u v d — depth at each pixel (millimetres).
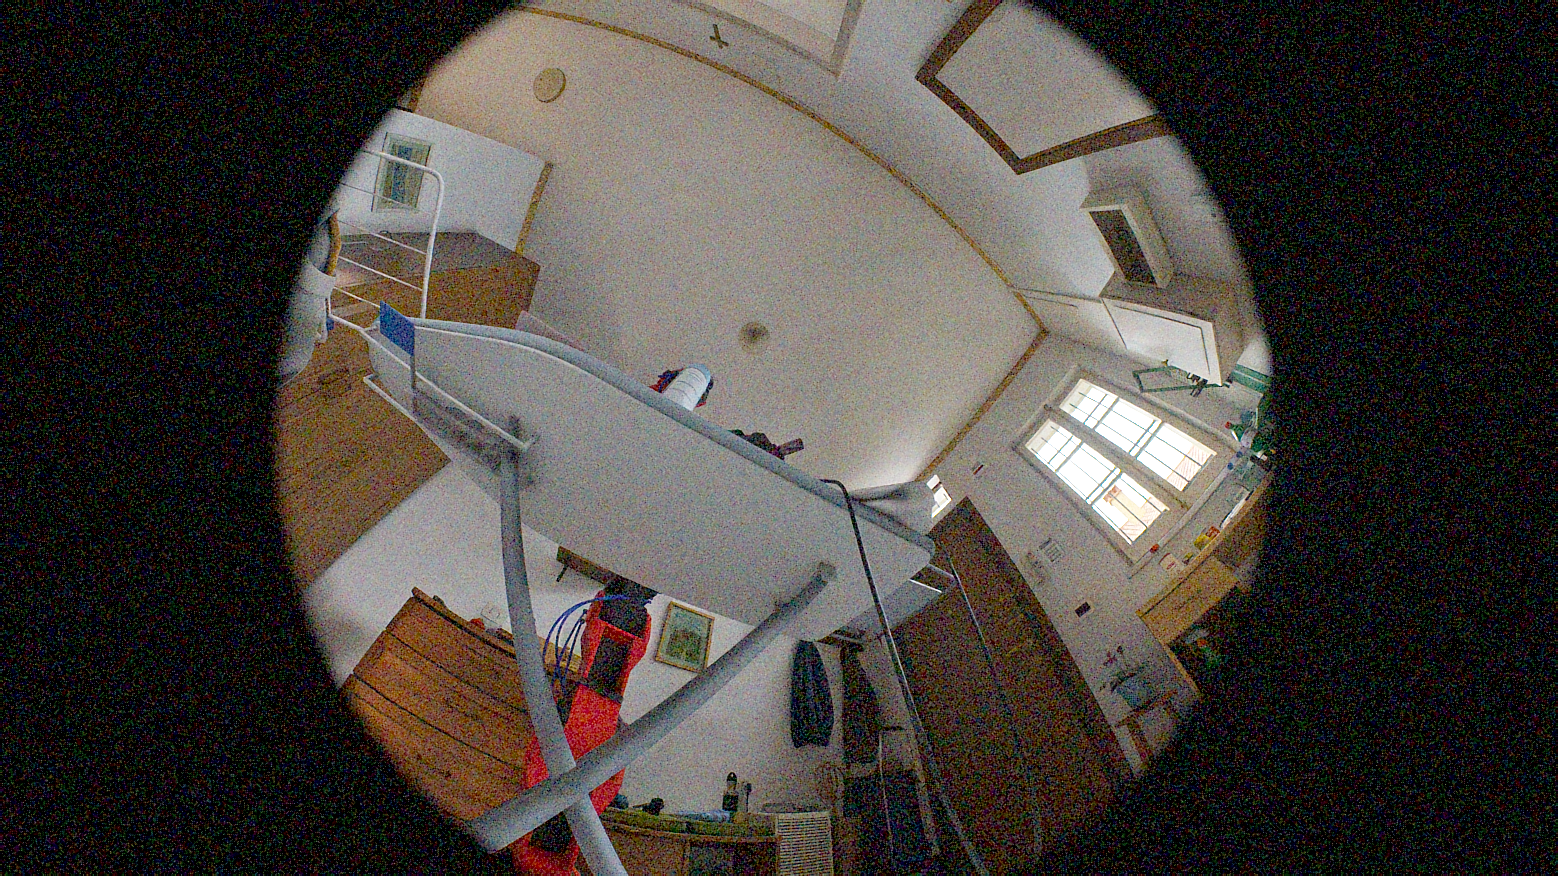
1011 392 2090
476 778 397
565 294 1942
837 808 1067
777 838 660
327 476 564
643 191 1632
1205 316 466
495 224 1365
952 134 911
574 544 471
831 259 1862
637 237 1781
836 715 1584
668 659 1407
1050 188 796
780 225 1763
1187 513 728
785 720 1426
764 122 1433
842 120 1279
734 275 1923
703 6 706
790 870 612
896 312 2016
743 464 382
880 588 511
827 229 1768
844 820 849
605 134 1415
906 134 1103
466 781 373
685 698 224
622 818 544
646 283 1936
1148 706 456
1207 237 371
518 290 1363
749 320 2070
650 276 1913
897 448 2547
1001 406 2135
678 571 490
